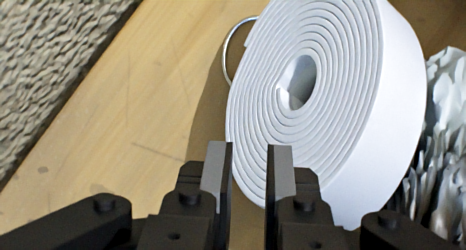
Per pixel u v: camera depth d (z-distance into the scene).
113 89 0.372
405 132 0.285
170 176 0.359
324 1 0.306
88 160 0.369
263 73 0.320
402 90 0.282
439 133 0.293
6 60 0.391
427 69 0.310
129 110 0.369
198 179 0.195
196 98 0.362
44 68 0.424
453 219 0.283
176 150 0.361
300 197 0.168
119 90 0.371
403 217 0.165
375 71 0.276
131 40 0.374
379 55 0.276
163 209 0.163
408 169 0.293
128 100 0.369
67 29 0.419
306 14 0.311
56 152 0.374
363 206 0.290
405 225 0.162
